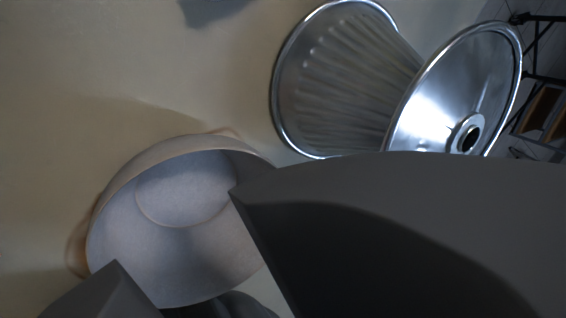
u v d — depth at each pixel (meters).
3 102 0.110
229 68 0.150
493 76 0.120
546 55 2.016
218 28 0.137
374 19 0.159
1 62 0.104
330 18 0.156
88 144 0.132
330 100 0.151
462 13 0.225
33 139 0.120
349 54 0.145
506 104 0.148
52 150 0.126
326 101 0.152
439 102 0.108
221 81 0.151
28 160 0.123
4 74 0.106
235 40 0.144
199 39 0.135
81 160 0.134
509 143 2.470
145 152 0.114
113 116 0.132
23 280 0.146
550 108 2.406
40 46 0.108
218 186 0.177
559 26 1.906
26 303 0.153
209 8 0.131
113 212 0.131
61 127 0.123
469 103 0.116
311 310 0.062
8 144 0.117
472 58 0.107
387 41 0.146
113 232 0.133
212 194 0.177
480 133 0.129
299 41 0.157
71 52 0.113
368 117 0.140
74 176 0.135
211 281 0.162
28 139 0.119
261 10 0.144
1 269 0.138
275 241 0.054
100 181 0.143
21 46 0.105
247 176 0.174
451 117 0.114
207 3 0.130
